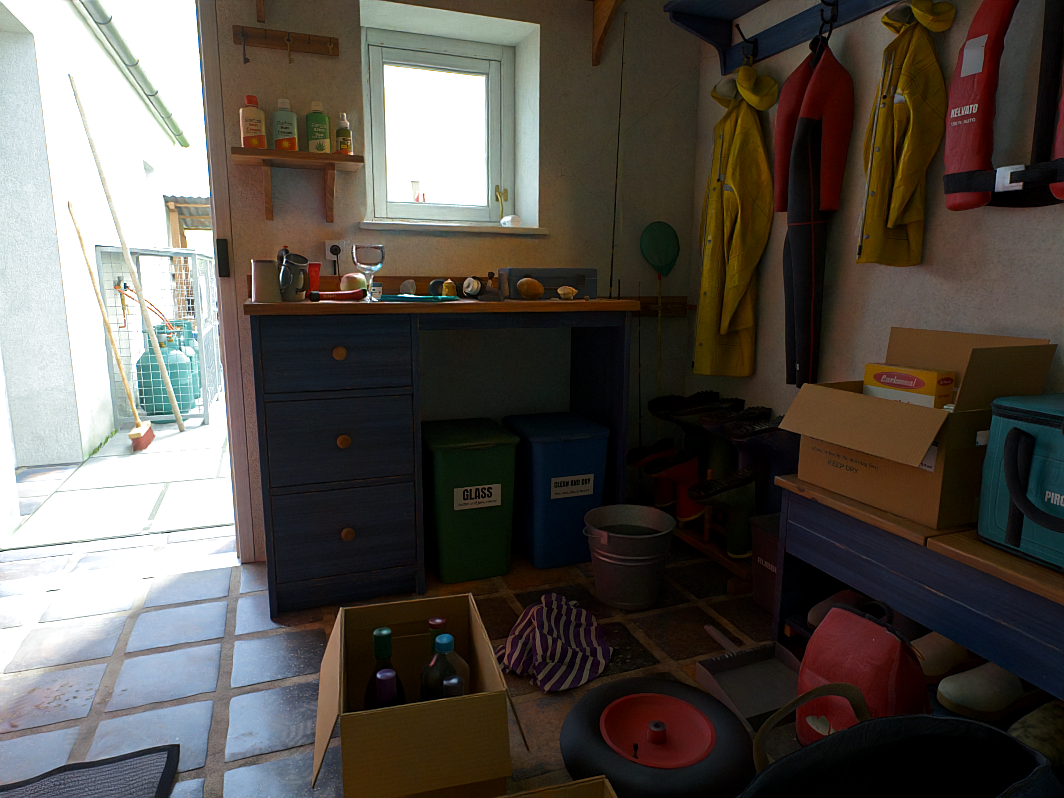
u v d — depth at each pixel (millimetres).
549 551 2248
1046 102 1437
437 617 1322
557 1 2342
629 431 2741
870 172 1717
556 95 2397
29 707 1523
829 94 1895
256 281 1787
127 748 1394
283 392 1842
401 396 1946
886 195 1710
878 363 1716
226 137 2054
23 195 3213
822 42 1908
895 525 1401
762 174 2235
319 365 1850
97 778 1298
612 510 2159
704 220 2423
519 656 1681
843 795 1110
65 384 3405
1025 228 1506
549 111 2398
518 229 2402
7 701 1543
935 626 1355
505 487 2140
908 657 1252
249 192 2102
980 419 1369
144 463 3453
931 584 1357
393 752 1009
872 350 1911
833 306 2034
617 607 1997
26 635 1827
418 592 2068
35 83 3158
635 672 1681
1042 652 1164
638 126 2529
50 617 1919
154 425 4309
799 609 1805
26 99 3156
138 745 1403
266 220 2132
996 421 1263
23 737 1424
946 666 1498
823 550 1625
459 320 1974
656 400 2503
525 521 2306
